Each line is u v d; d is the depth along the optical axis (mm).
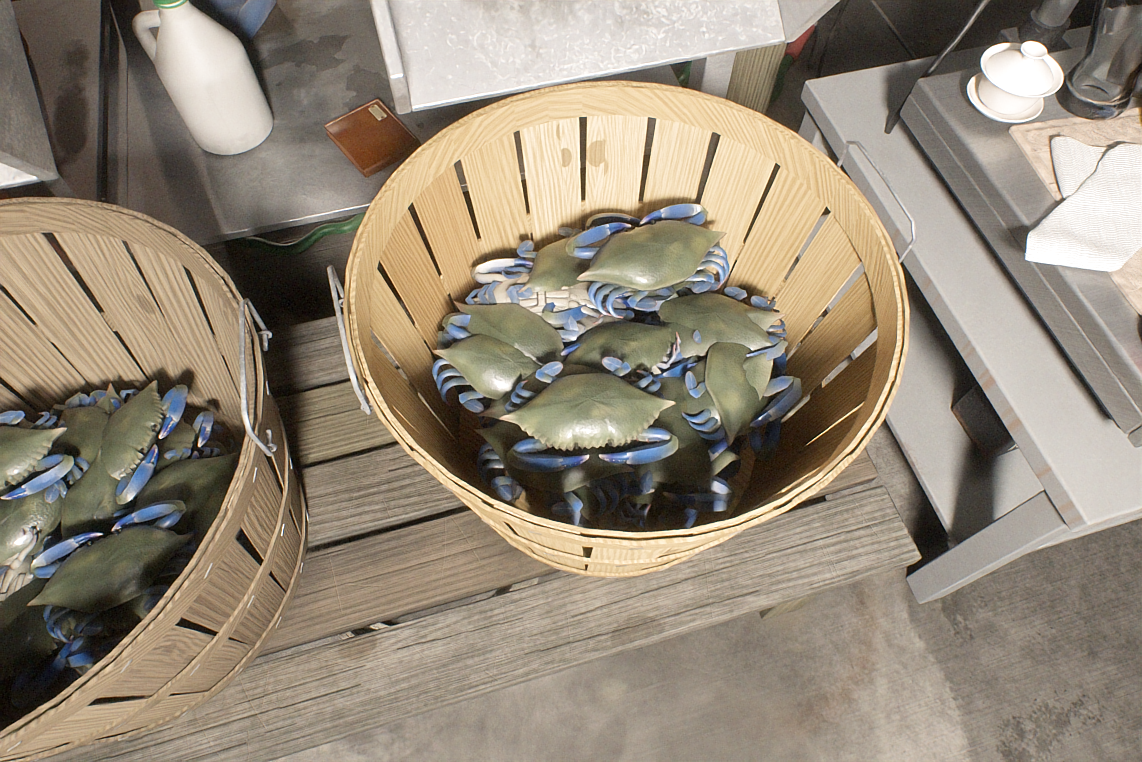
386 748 965
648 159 1473
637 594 789
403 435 547
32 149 464
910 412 1062
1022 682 1016
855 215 669
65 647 649
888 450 1178
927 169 928
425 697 737
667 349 743
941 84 853
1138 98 846
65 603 622
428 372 781
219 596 568
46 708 456
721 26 553
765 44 560
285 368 914
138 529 649
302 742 717
